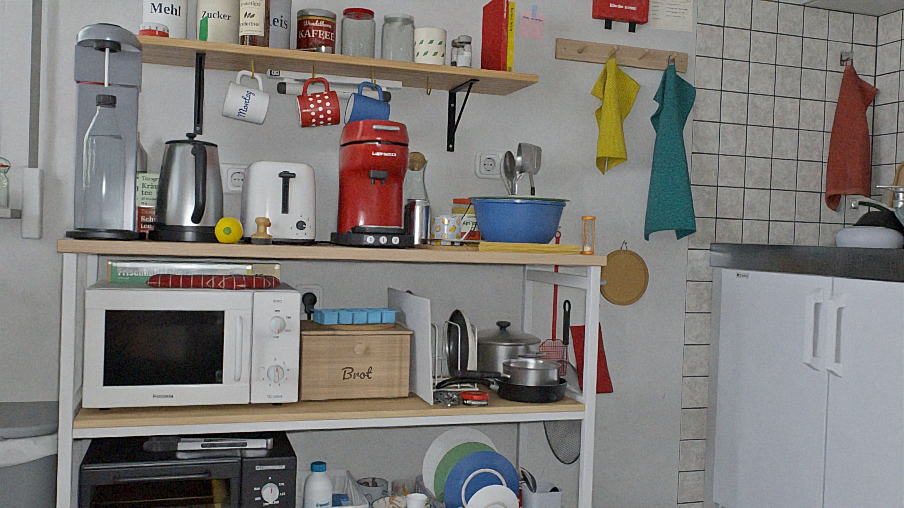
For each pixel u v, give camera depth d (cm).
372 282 227.5
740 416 244.0
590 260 196.5
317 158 221.9
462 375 193.1
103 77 172.8
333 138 223.0
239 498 179.1
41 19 197.8
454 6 232.2
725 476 250.0
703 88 257.8
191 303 174.6
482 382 199.9
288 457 180.7
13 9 198.6
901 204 250.0
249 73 197.1
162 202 180.4
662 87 248.3
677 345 257.6
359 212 193.9
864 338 200.3
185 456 177.5
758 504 235.4
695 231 244.2
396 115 228.1
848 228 212.0
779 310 229.2
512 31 219.6
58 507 163.6
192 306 174.7
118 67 173.8
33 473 176.7
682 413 258.9
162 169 182.2
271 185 182.0
